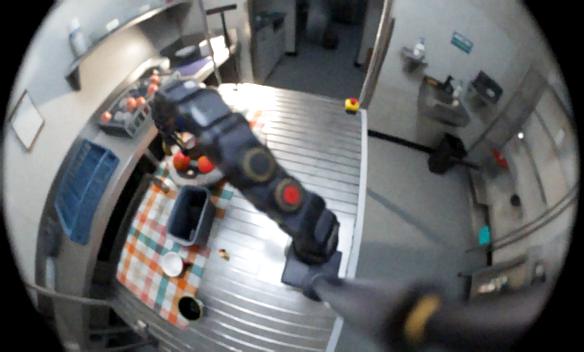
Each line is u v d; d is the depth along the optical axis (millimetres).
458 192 1505
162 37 1042
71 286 245
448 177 1613
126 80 880
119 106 847
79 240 379
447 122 1094
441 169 1548
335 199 714
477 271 793
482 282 744
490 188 1283
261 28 1642
